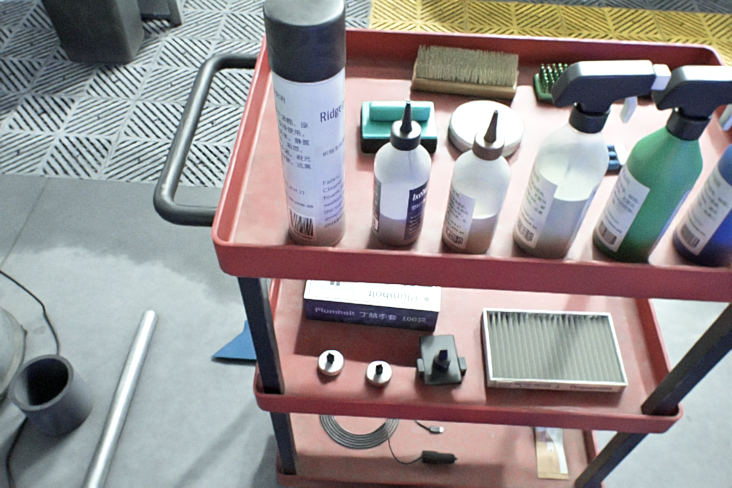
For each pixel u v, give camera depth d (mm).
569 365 1014
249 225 735
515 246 723
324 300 1033
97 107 2180
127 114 2159
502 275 669
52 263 1750
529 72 935
